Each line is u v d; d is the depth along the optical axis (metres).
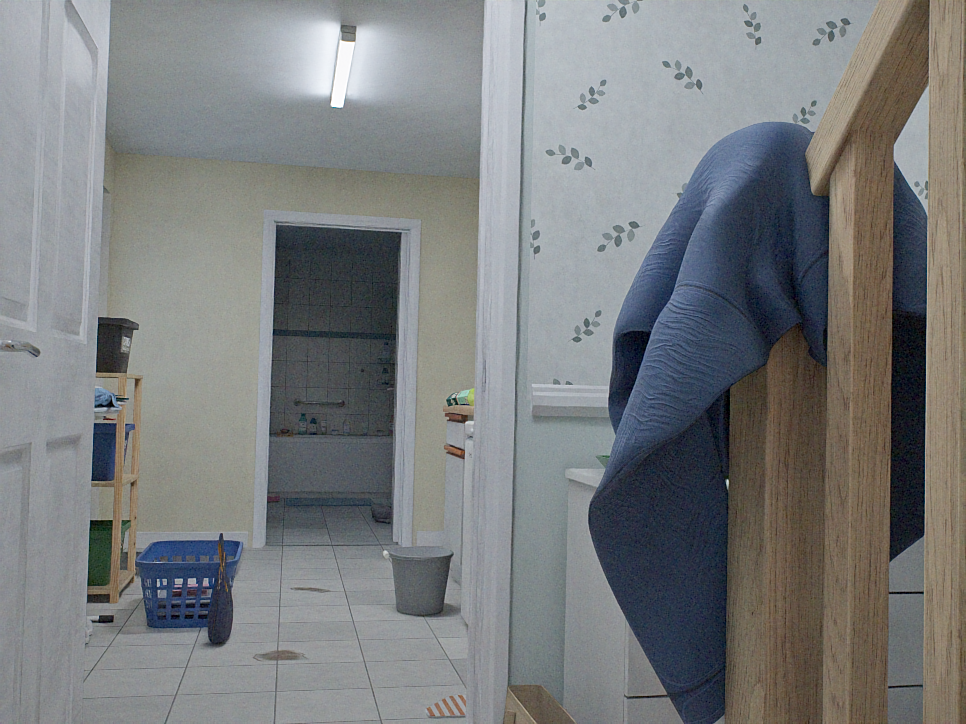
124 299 5.673
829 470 0.877
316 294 9.252
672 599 1.012
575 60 2.151
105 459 4.255
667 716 1.709
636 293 1.005
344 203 5.953
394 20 3.577
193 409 5.734
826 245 0.898
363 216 5.959
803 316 0.914
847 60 2.290
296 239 8.750
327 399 9.246
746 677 0.974
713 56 2.219
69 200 1.657
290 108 4.720
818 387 0.961
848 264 0.858
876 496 0.849
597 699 1.852
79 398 1.780
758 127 0.947
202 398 5.747
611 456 0.923
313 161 5.787
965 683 0.703
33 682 1.516
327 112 4.771
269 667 3.266
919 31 0.790
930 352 0.744
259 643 3.574
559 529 2.112
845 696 0.841
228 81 4.332
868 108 0.841
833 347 0.877
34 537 1.493
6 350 1.154
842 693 0.846
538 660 2.094
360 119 4.877
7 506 1.348
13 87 1.311
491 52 2.143
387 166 5.865
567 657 2.055
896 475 1.031
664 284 0.996
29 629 1.481
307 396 9.206
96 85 1.842
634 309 0.997
